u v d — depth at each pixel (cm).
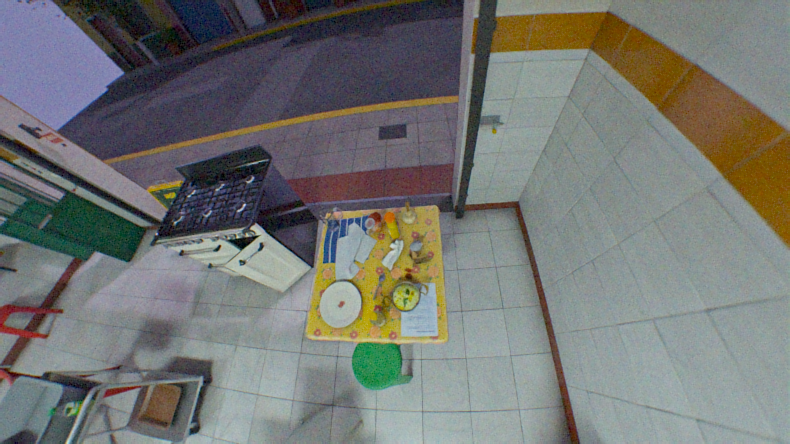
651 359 68.4
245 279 203.4
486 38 84.5
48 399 91.5
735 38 41.4
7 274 185.1
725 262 47.6
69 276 236.9
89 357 176.5
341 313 104.7
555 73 101.3
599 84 88.4
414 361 151.2
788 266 35.9
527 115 123.1
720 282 48.7
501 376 137.8
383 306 104.7
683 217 58.4
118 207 213.8
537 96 112.7
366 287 110.7
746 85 40.8
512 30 87.2
